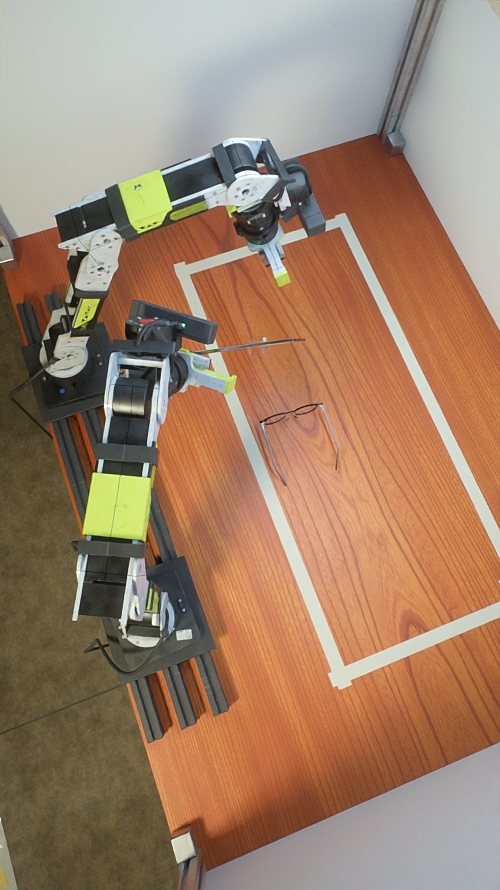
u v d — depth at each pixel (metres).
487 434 1.239
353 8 1.105
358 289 1.330
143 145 1.228
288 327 1.299
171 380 0.769
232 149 0.786
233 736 1.063
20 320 1.288
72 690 1.750
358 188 1.408
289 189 0.840
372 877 0.784
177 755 1.052
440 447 1.228
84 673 1.764
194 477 1.197
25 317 1.259
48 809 1.660
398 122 1.389
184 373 0.824
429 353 1.289
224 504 1.183
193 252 1.347
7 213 1.267
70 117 1.104
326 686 1.090
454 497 1.198
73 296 1.016
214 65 1.111
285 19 1.075
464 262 1.349
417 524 1.181
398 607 1.134
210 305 1.310
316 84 1.243
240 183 0.780
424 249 1.364
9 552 1.860
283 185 0.800
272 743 1.061
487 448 1.230
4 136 1.091
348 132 1.417
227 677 1.091
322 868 0.859
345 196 1.401
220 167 0.783
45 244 1.344
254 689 1.086
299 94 1.252
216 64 1.111
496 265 1.241
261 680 1.091
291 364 1.274
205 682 1.059
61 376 1.128
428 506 1.192
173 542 1.159
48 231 1.354
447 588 1.146
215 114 1.220
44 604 1.818
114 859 1.629
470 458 1.223
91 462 1.201
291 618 1.123
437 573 1.154
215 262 1.341
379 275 1.342
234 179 0.775
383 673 1.099
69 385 1.173
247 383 1.259
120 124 1.159
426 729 1.073
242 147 0.789
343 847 0.899
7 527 1.882
